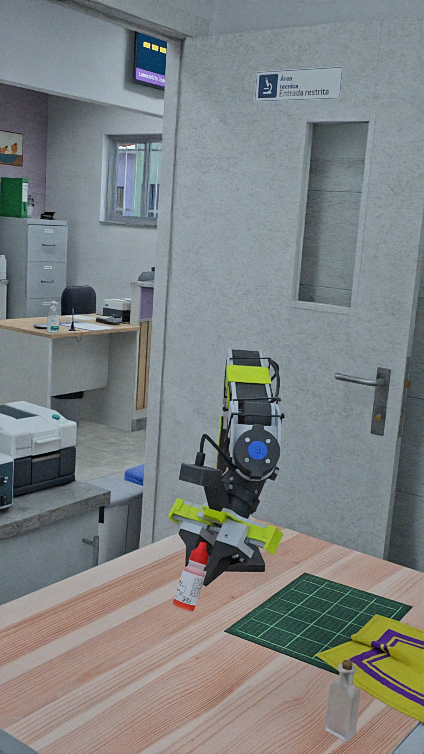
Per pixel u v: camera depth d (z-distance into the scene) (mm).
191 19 2644
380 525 2420
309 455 2541
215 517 1116
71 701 1125
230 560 1115
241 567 1580
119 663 1229
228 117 2579
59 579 1705
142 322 5537
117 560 1595
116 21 2454
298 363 2527
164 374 2917
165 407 2875
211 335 2717
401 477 2529
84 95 4448
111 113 7306
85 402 5921
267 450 1096
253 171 2546
